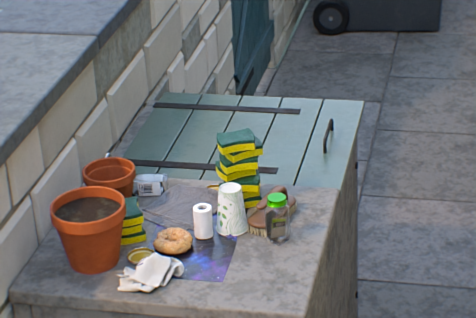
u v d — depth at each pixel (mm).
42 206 2633
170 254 2530
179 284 2423
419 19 5883
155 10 3454
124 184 2642
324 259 2711
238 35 4787
